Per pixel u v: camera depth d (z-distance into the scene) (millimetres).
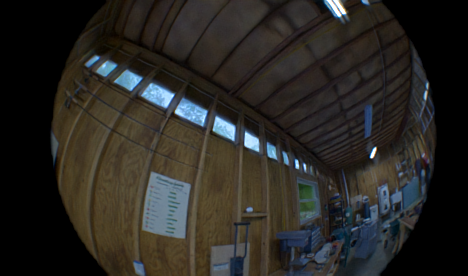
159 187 690
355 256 776
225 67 1289
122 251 203
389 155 2371
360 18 367
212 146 1178
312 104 1666
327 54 1005
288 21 786
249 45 1046
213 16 779
